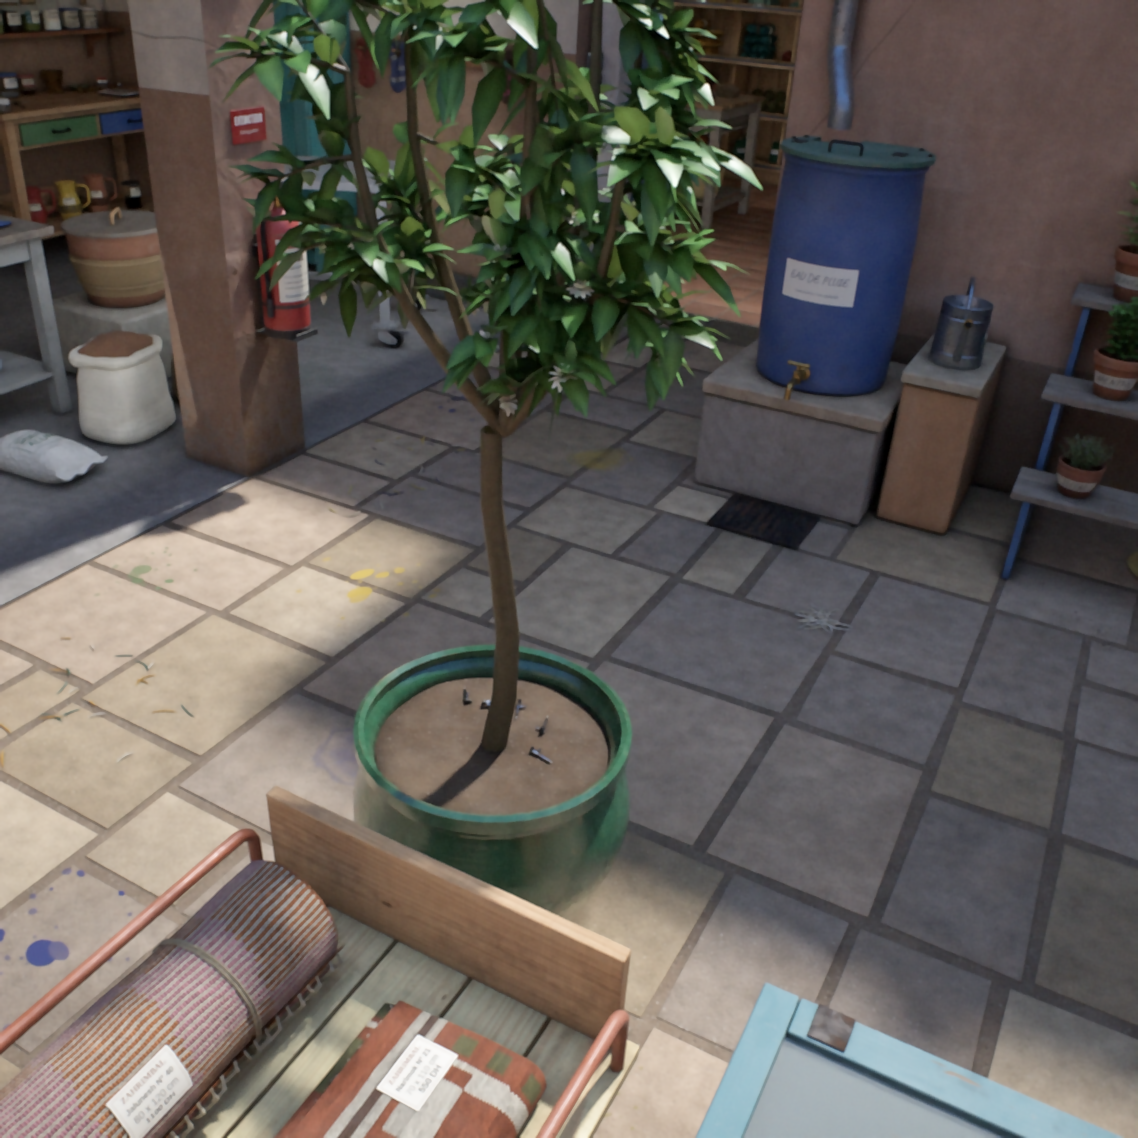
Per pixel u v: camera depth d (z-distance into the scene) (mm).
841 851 2321
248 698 2682
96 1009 1129
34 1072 1055
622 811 1914
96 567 3194
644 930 2108
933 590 3316
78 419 4123
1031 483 3310
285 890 1275
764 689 2822
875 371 3590
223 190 3283
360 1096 1157
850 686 2852
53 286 5614
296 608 3048
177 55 3121
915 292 3812
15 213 5615
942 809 2450
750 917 2150
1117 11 3166
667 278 1344
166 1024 1115
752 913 2159
